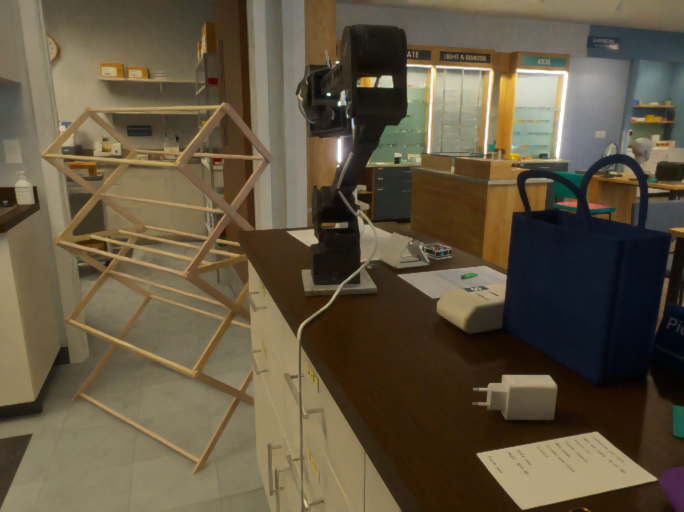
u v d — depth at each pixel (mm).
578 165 8912
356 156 812
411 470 491
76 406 2314
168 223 5401
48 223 2537
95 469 1893
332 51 2802
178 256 1941
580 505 447
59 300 2639
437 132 6869
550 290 711
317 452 910
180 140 5829
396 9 6303
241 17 2725
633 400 618
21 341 2097
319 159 2925
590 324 648
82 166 4155
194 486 1806
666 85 9322
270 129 2791
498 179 3804
